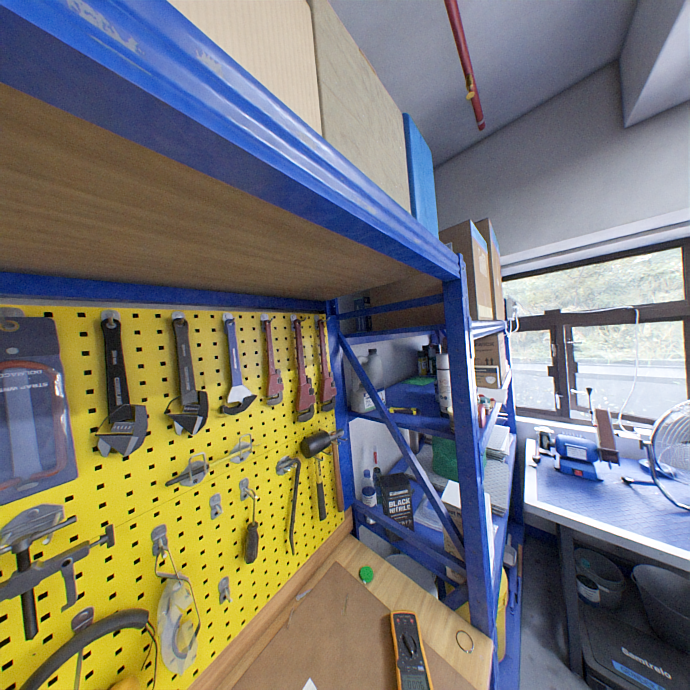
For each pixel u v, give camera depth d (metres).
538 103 1.205
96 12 0.096
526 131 1.258
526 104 1.204
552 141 1.190
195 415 0.530
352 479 1.021
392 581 0.761
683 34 0.689
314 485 0.811
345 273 0.576
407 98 1.116
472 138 1.391
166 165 0.195
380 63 0.962
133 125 0.122
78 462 0.401
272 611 0.680
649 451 1.045
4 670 0.336
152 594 0.465
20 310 0.363
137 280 0.483
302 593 0.750
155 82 0.110
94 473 0.414
